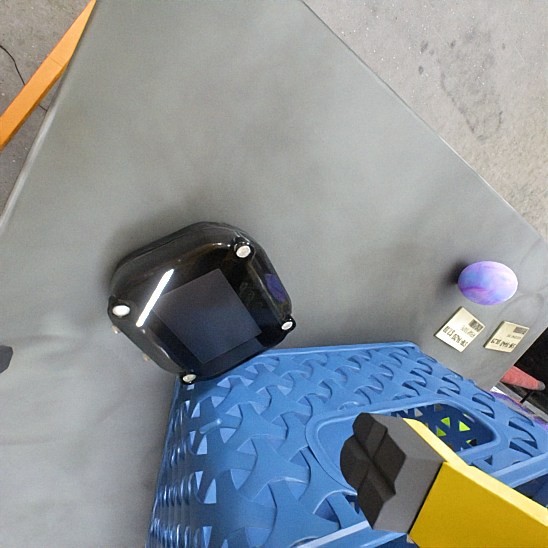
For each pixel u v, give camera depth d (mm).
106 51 109
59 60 547
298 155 152
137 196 133
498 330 302
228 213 151
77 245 132
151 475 211
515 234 247
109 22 106
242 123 136
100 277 142
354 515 106
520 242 255
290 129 145
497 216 229
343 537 98
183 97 124
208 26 117
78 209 127
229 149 139
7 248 123
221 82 126
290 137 147
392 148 170
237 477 238
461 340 284
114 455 191
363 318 222
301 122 145
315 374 185
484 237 234
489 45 1081
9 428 157
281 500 106
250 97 133
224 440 214
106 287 145
